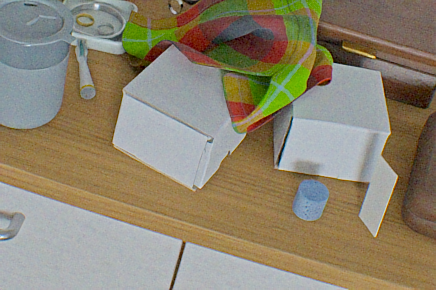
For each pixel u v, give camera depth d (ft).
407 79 3.710
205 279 3.258
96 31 3.751
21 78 3.103
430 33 3.745
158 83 3.206
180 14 3.838
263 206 3.192
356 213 3.244
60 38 3.080
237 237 3.060
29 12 3.176
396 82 3.728
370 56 3.641
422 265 3.102
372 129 3.228
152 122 3.145
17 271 3.454
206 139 3.066
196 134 3.077
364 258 3.084
